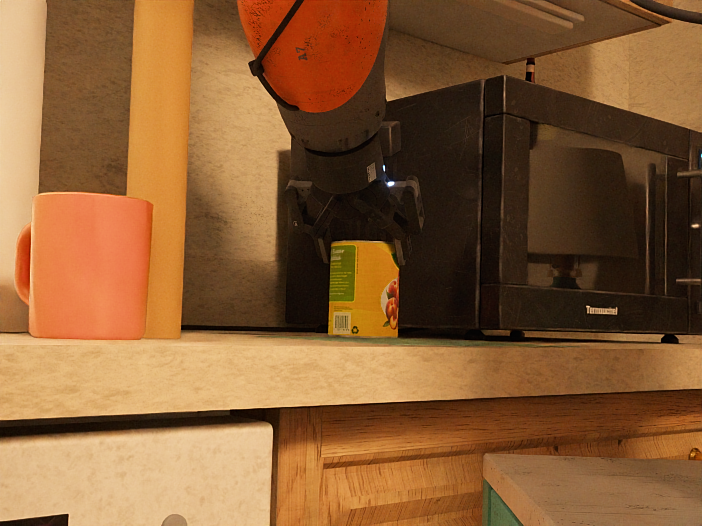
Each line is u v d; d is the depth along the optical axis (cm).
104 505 52.3
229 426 58.0
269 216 134.2
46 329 61.0
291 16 75.1
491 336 148.4
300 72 79.7
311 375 60.0
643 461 58.9
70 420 57.0
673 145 121.5
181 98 70.8
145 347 52.4
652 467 56.4
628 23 144.2
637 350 84.0
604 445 88.1
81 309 60.7
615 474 53.2
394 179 112.3
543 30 141.8
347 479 67.4
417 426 71.3
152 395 52.6
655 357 85.8
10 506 48.9
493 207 100.1
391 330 98.4
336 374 61.3
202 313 124.2
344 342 74.5
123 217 62.1
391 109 113.6
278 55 78.9
